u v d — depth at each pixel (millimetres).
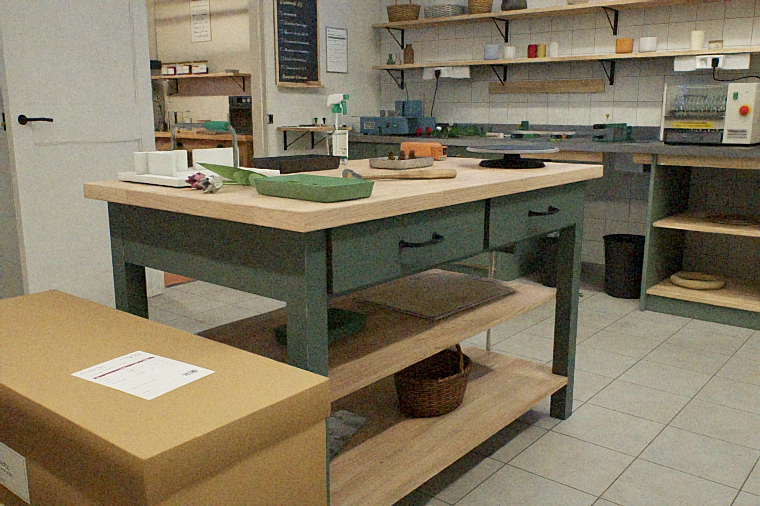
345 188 1407
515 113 4815
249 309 3828
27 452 1205
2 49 3087
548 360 3061
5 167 3418
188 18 6910
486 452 2240
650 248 3753
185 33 6978
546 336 3383
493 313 2167
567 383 2443
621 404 2608
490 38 4846
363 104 5393
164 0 7108
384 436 1991
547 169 2169
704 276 3966
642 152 3626
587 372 2923
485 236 1870
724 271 4120
